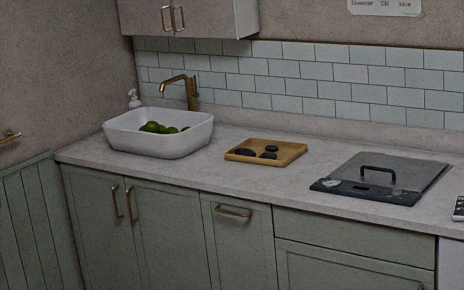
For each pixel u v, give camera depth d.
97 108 3.378
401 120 2.807
